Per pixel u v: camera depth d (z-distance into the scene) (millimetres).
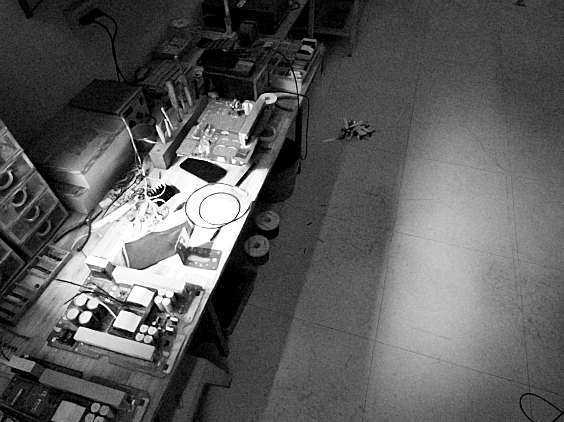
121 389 797
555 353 1565
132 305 871
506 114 2556
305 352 1585
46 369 779
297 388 1497
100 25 1342
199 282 957
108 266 932
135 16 1504
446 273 1807
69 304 921
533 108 2592
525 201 2077
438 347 1588
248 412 1447
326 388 1496
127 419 761
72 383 761
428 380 1508
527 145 2360
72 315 846
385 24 3392
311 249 1905
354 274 1812
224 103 1305
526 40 3170
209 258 996
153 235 1032
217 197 1135
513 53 3045
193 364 1233
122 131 1125
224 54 1299
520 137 2408
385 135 2443
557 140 2384
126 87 1287
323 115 2584
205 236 1045
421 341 1605
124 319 836
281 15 1893
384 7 3606
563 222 1983
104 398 743
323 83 2825
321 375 1526
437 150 2345
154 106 1426
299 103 1422
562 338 1603
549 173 2206
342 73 2905
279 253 1894
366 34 3283
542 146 2352
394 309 1698
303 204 2091
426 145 2376
